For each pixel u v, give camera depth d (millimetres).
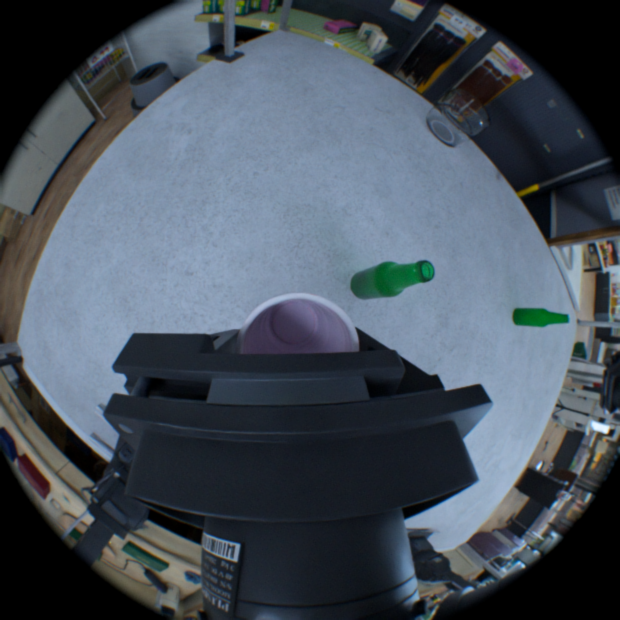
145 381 58
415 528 509
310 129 427
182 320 389
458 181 506
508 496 1886
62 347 326
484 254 521
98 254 347
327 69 433
